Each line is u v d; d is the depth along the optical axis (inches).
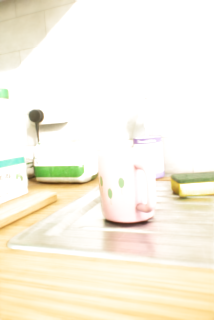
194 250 10.25
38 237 12.75
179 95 27.09
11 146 24.93
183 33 26.34
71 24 30.23
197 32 25.90
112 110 29.67
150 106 28.20
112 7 28.45
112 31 28.72
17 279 9.24
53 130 32.48
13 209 16.15
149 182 12.65
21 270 9.86
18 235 13.03
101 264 9.88
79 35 30.05
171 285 8.23
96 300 7.76
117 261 10.02
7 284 8.97
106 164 14.24
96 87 30.02
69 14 30.19
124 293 8.00
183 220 14.14
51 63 31.61
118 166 13.89
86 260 10.28
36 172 27.29
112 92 29.45
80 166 25.33
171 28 26.67
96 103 30.22
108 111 29.84
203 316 6.79
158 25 27.06
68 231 13.97
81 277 9.08
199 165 27.15
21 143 25.84
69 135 31.81
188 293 7.77
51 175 26.61
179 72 26.85
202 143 26.83
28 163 29.77
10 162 18.84
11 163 18.93
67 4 30.14
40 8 31.34
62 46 30.90
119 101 29.29
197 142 26.98
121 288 8.27
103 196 14.83
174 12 26.41
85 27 29.71
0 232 14.10
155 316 6.92
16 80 33.52
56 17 30.77
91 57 29.84
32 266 10.10
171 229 13.22
